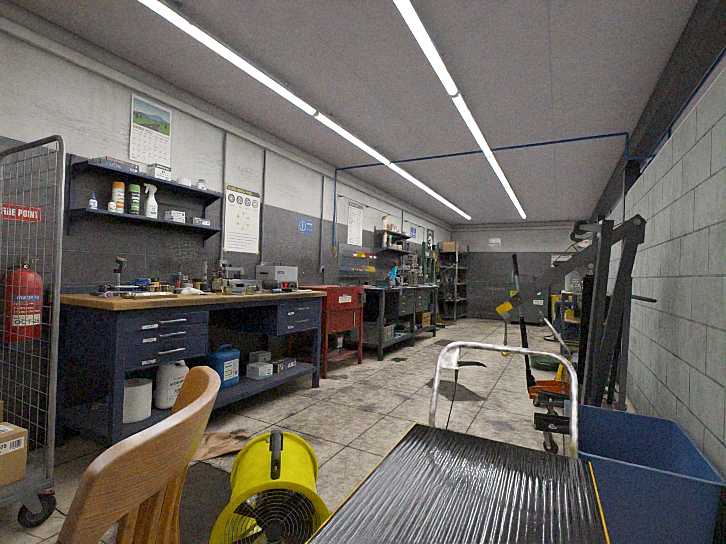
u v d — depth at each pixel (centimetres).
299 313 319.7
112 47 239.3
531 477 83.3
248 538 119.5
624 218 393.0
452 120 334.3
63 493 174.0
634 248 232.0
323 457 215.7
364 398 319.9
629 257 233.2
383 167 488.7
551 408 278.4
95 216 239.0
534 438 250.7
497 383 378.5
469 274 984.5
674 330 213.0
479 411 297.8
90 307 200.6
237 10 201.4
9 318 193.0
